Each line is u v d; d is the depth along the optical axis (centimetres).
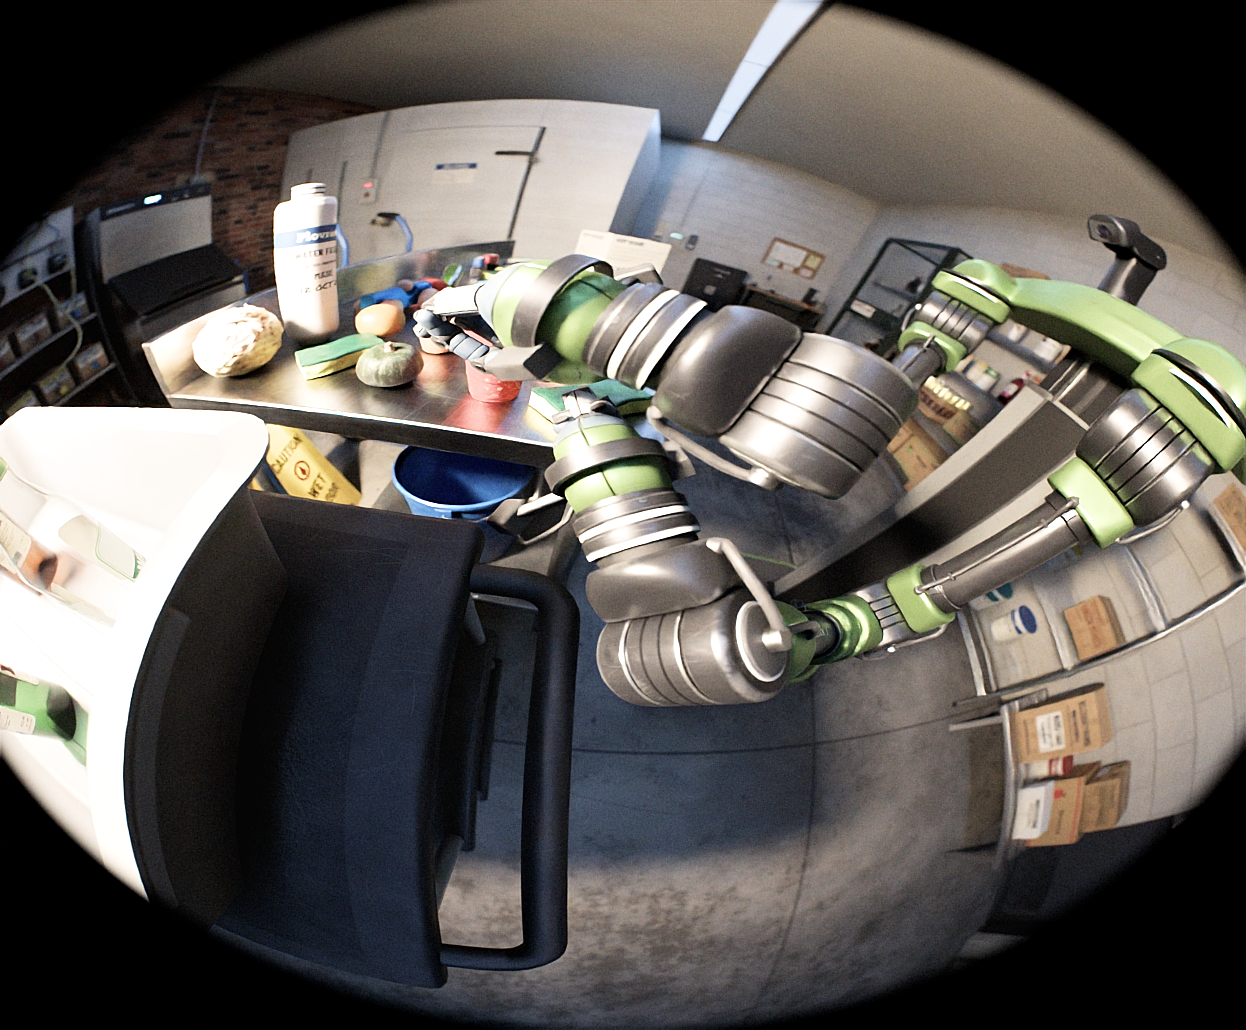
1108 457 14.8
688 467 20.4
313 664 15.8
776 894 42.8
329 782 10.8
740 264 362.7
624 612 17.6
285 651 15.6
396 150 103.1
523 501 23.4
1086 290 14.4
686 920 35.0
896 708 103.0
